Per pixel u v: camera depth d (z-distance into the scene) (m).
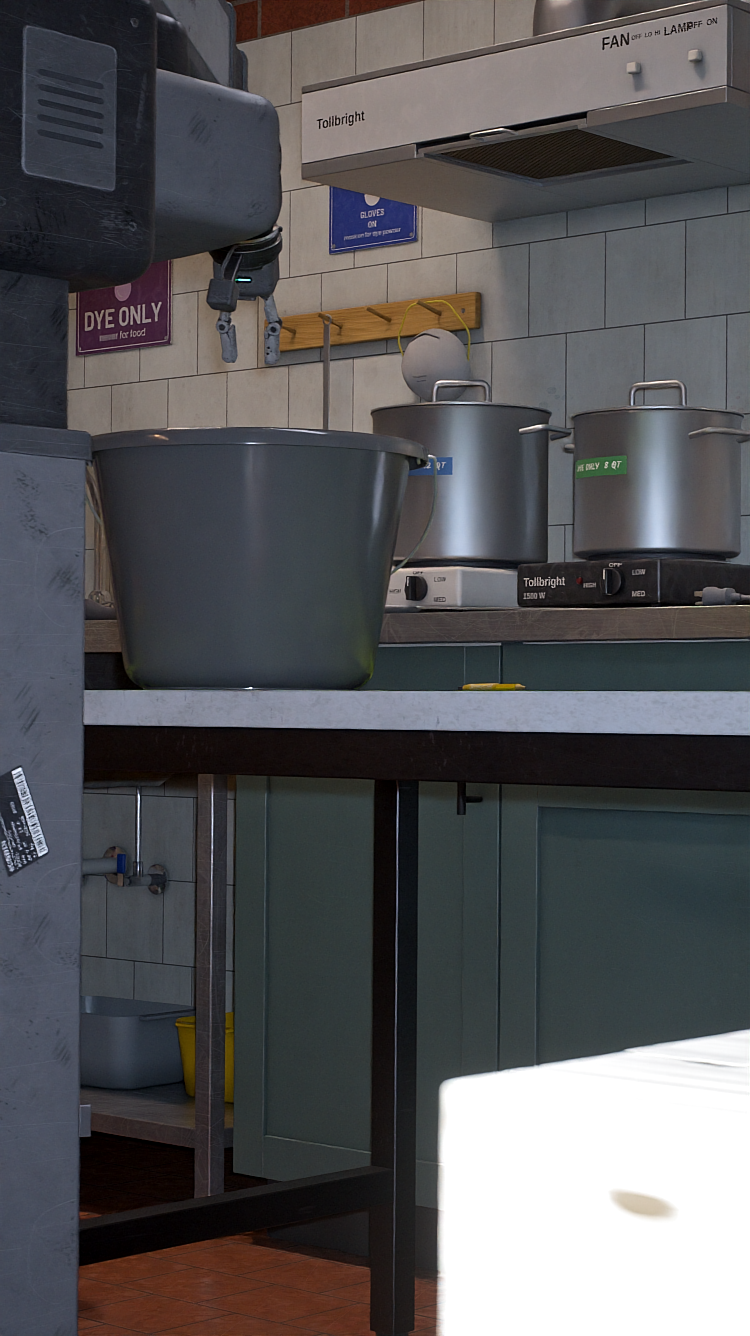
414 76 3.687
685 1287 0.211
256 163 1.623
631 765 1.844
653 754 1.831
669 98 3.387
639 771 1.839
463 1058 3.404
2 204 1.337
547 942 3.323
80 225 1.377
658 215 3.952
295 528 2.395
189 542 2.398
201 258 4.623
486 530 3.672
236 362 4.560
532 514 3.718
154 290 4.699
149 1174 4.225
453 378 4.167
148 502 2.414
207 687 2.431
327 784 3.586
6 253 1.351
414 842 3.105
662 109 3.395
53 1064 1.388
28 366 1.389
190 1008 4.218
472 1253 0.226
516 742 1.915
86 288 1.435
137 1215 2.785
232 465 2.379
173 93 1.571
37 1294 1.379
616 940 3.250
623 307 3.994
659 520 3.446
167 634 2.425
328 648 2.432
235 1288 3.403
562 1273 0.219
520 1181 0.222
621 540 3.461
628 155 3.688
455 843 3.429
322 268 4.423
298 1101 3.615
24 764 1.373
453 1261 0.227
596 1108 0.217
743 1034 0.263
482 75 3.602
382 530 2.466
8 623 1.365
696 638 3.143
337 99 3.787
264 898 3.654
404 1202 3.091
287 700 2.062
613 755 1.855
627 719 1.834
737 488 3.514
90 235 1.382
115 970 4.748
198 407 4.623
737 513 3.514
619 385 3.997
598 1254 0.217
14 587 1.368
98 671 4.336
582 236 4.049
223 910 3.729
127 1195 4.043
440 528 3.672
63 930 1.393
